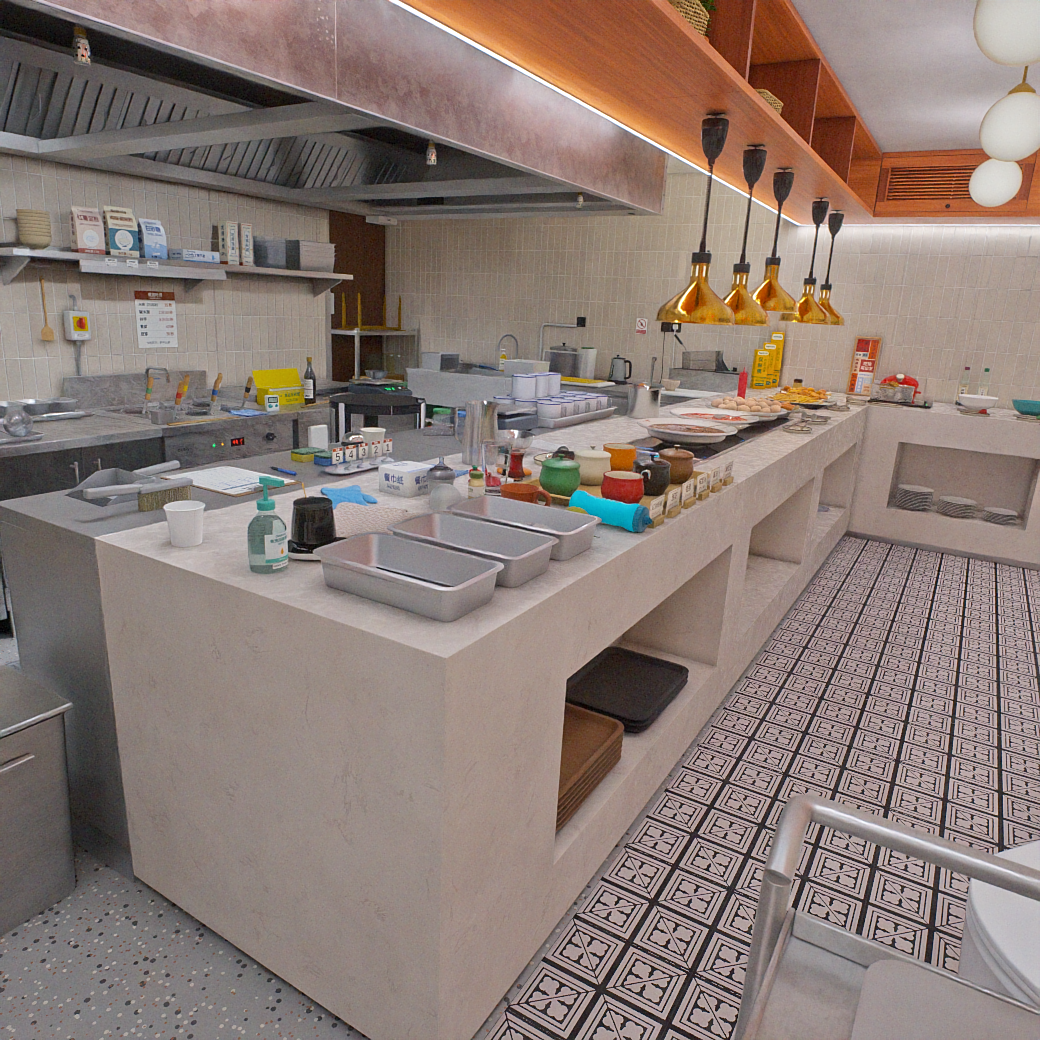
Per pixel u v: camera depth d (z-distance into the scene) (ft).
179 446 11.450
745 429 11.721
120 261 11.876
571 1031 4.966
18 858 5.421
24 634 6.029
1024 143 9.022
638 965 5.506
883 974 1.656
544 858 5.204
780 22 9.057
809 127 10.462
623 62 7.123
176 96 11.838
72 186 11.897
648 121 9.286
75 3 5.234
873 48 9.994
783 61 10.435
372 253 24.781
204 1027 4.852
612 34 6.409
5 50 9.736
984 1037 1.517
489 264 23.293
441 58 8.555
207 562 4.793
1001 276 16.573
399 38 7.945
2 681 5.735
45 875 5.636
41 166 11.459
